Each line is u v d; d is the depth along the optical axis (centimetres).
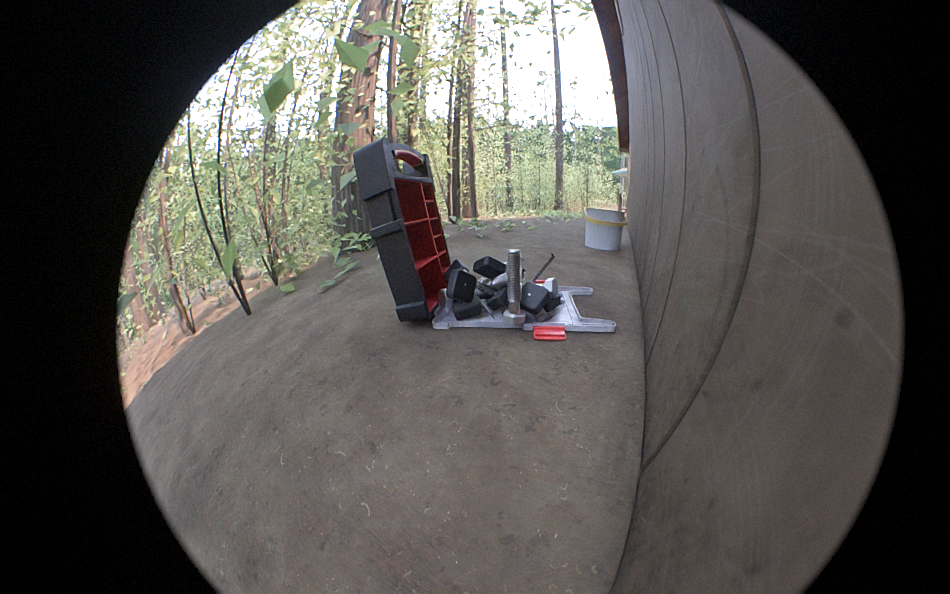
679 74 12.2
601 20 102.6
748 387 7.3
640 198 95.5
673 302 25.5
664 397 21.2
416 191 47.5
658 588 5.7
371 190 34.4
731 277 10.7
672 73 14.2
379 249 41.4
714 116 8.7
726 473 6.7
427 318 48.6
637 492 19.4
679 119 18.0
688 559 5.5
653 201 50.1
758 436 5.5
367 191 34.4
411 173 49.8
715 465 7.9
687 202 20.5
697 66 7.1
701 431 11.0
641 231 82.2
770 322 6.3
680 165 21.9
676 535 7.9
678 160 22.5
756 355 7.2
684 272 21.8
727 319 11.1
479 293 57.8
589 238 136.2
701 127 11.9
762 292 7.1
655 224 46.1
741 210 8.7
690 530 6.9
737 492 5.2
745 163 6.9
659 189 40.3
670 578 5.6
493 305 52.9
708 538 5.2
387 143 31.2
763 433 5.2
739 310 9.5
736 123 6.1
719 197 11.7
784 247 5.1
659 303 34.3
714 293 13.4
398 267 43.3
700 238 16.8
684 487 10.1
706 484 7.9
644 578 7.6
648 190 61.6
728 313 10.9
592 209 125.0
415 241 54.0
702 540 5.5
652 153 48.2
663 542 8.7
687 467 10.9
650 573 7.5
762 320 7.0
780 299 5.6
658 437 19.0
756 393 6.5
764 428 5.2
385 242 40.7
